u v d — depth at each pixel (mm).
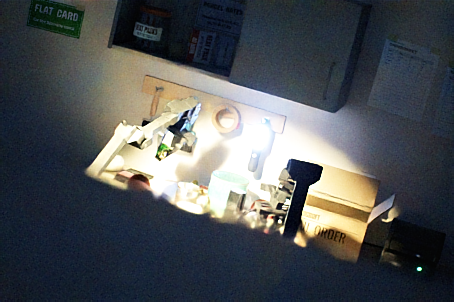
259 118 3488
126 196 300
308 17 3101
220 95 3537
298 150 3487
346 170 3359
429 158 3347
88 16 3636
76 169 322
